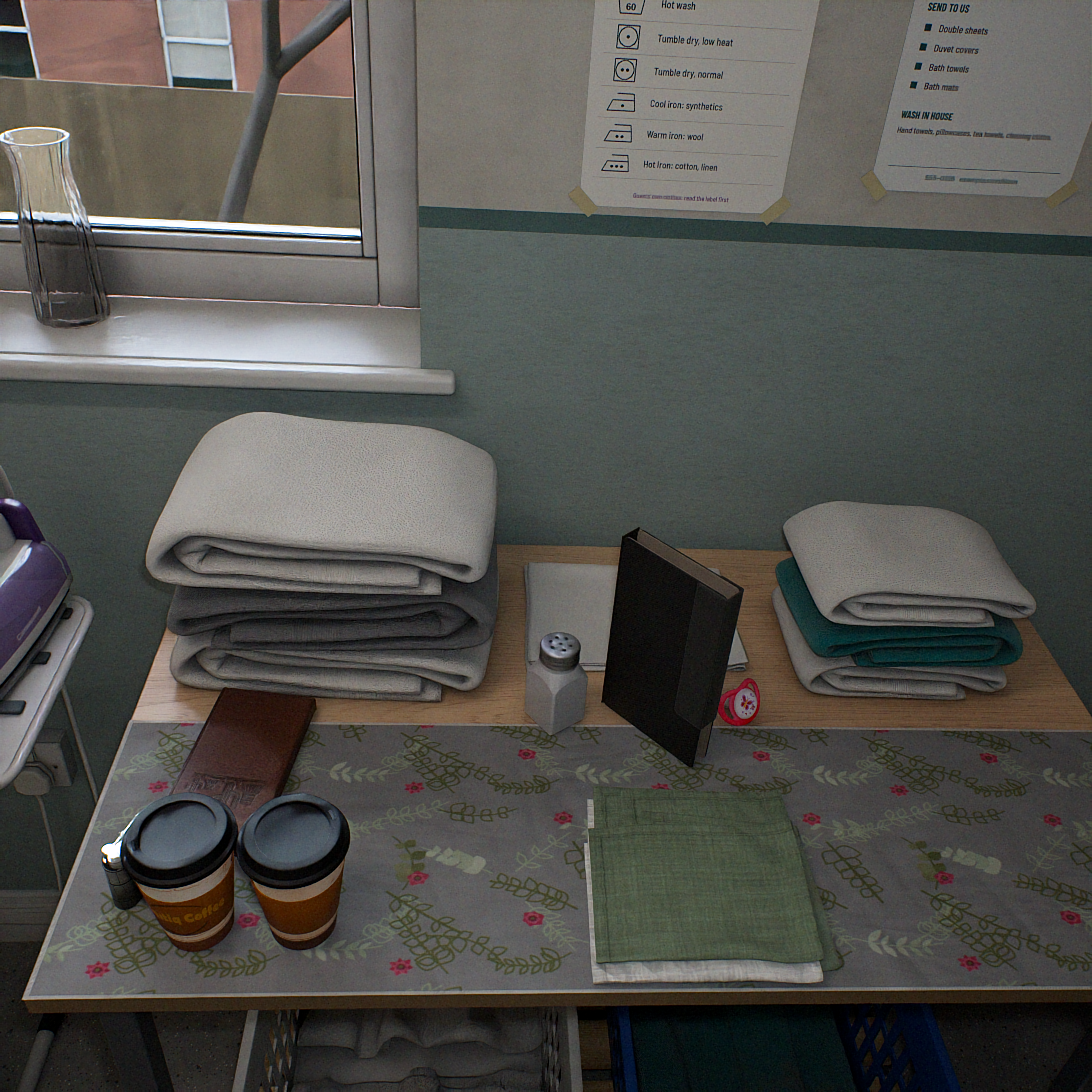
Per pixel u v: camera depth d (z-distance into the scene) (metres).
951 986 0.852
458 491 1.059
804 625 1.106
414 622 1.028
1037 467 1.304
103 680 1.439
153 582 1.344
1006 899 0.924
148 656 1.418
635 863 0.916
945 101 1.037
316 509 1.004
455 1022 1.493
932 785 1.026
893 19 0.993
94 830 0.922
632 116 1.031
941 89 1.030
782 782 1.017
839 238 1.117
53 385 1.175
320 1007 0.827
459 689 1.071
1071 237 1.129
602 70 1.005
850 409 1.241
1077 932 0.901
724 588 0.921
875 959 0.867
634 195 1.077
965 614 1.057
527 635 1.169
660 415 1.234
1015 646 1.089
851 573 1.053
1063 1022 1.755
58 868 1.593
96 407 1.193
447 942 0.855
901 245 1.125
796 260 1.129
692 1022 1.548
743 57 1.004
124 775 0.974
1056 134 1.061
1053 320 1.186
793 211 1.097
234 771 0.962
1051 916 0.913
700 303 1.153
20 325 1.202
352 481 1.050
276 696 1.043
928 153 1.066
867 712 1.105
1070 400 1.249
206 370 1.148
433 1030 1.505
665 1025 1.507
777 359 1.198
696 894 0.892
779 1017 1.516
